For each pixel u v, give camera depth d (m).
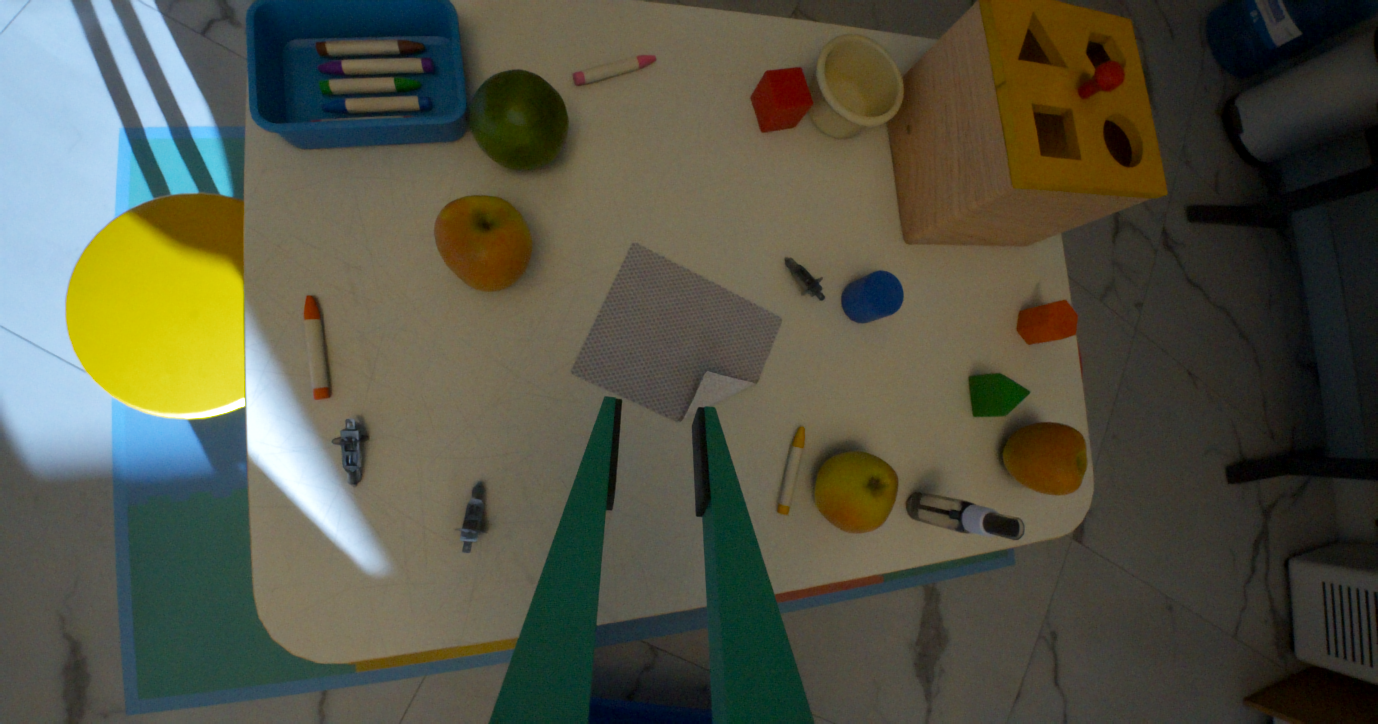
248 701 0.737
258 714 0.739
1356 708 1.087
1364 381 1.293
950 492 0.460
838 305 0.449
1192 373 1.248
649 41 0.430
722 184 0.434
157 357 0.503
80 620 0.695
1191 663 1.171
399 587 0.352
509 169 0.394
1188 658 1.169
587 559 0.109
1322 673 1.243
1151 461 1.187
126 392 0.494
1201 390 1.251
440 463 0.365
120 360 0.495
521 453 0.379
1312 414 1.364
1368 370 1.283
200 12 0.799
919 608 1.006
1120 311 1.203
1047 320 0.458
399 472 0.359
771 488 0.421
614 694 0.860
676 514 0.401
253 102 0.320
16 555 0.682
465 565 0.363
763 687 0.097
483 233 0.321
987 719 1.022
